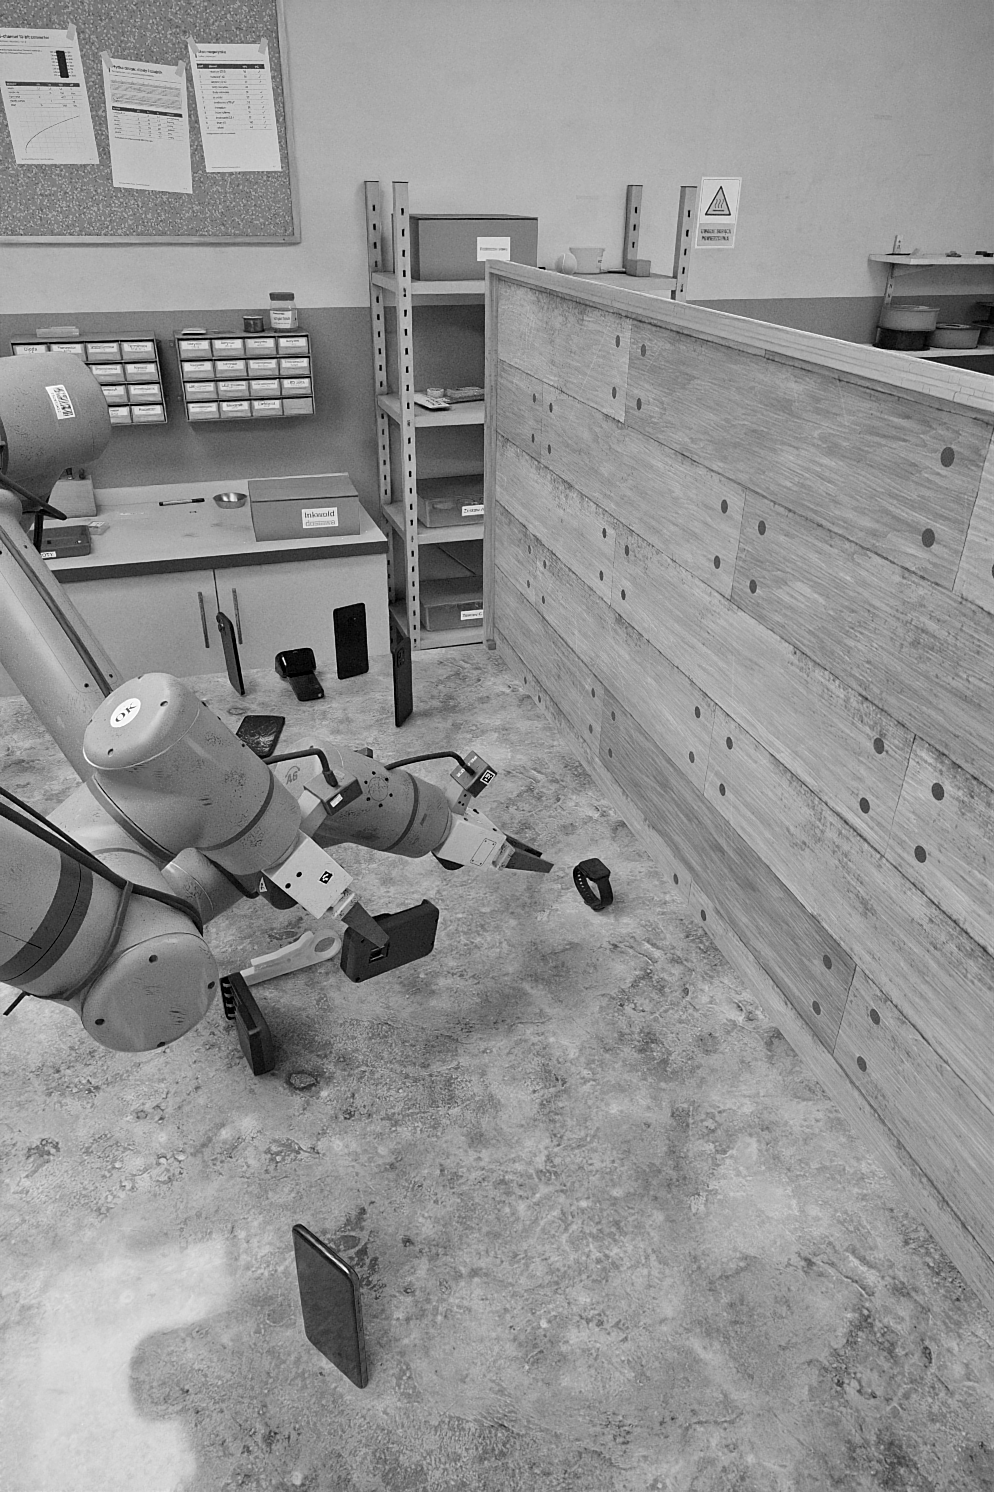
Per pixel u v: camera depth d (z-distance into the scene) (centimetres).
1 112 259.2
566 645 177.2
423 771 175.2
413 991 127.7
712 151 321.6
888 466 89.8
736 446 113.9
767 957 123.2
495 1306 92.2
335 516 286.5
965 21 327.2
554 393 166.1
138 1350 88.3
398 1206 101.0
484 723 191.0
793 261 348.0
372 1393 85.4
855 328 367.9
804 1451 82.0
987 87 340.2
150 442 310.0
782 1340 89.8
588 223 320.1
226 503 309.7
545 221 315.6
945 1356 88.8
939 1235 98.0
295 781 107.7
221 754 84.4
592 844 156.7
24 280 279.3
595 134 308.1
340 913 100.8
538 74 295.3
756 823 121.3
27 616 104.7
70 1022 122.2
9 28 251.7
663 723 142.9
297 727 188.6
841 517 97.3
